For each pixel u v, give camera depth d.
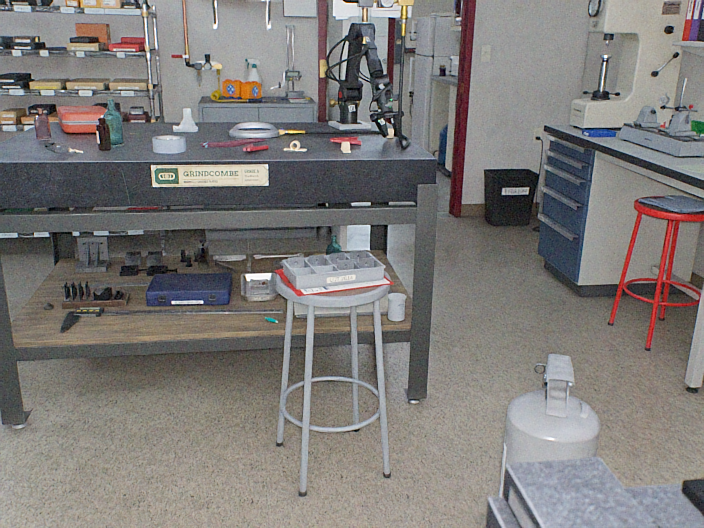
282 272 2.197
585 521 0.809
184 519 2.092
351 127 3.038
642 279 3.475
